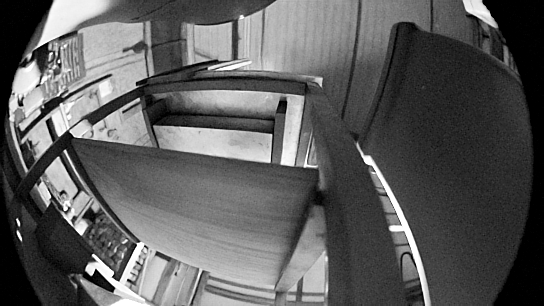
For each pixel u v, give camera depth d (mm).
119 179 212
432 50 175
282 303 373
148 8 145
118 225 369
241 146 450
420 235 212
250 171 148
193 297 1254
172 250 387
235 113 498
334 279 71
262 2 337
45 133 594
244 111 490
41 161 99
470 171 118
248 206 178
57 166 864
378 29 2652
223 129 426
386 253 62
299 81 411
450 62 134
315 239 166
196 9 240
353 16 2697
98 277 151
